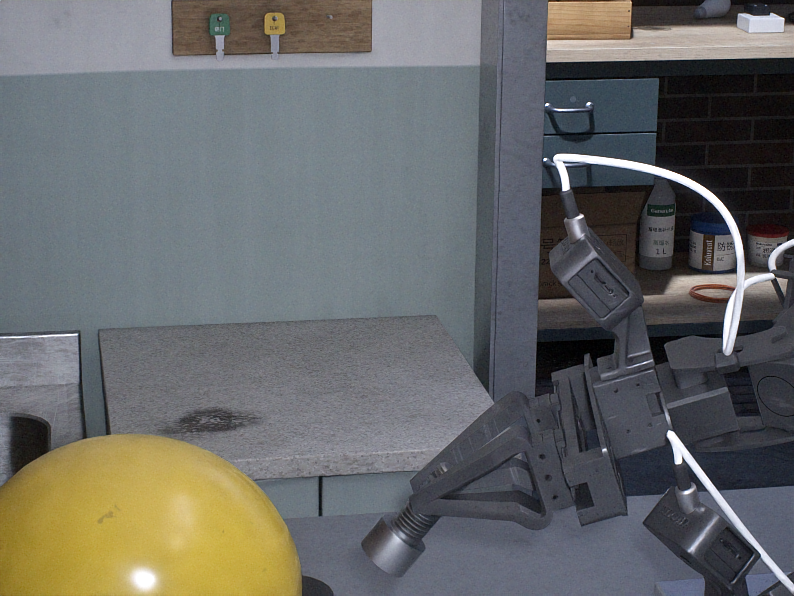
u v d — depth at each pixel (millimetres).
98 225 2251
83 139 2221
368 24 2229
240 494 1491
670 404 1080
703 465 4252
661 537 1041
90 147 2225
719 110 5215
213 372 2139
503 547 1696
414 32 2253
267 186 2273
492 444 1078
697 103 5199
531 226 2251
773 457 4302
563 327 4680
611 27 4586
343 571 1646
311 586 1580
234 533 1463
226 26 2188
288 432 1969
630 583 1631
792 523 1753
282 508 1929
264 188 2273
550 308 4773
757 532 1734
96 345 2291
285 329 2286
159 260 2275
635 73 4537
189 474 1478
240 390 2085
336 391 2086
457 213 2323
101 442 1505
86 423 2315
